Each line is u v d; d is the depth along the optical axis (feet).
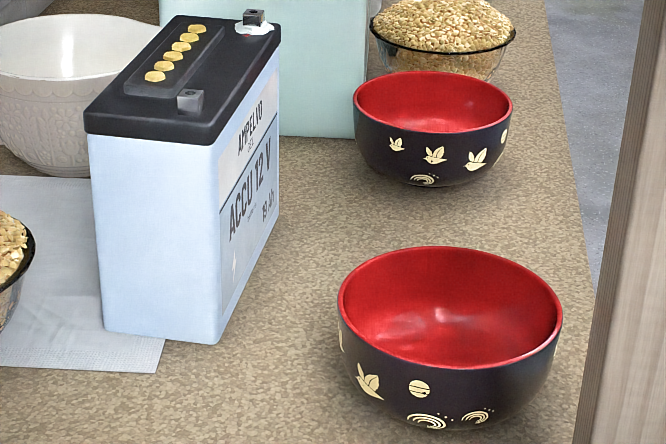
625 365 1.499
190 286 2.281
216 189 2.193
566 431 2.130
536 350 1.994
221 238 2.272
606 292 1.525
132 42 3.150
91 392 2.197
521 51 3.939
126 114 2.129
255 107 2.444
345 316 2.073
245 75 2.323
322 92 3.194
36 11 4.175
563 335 2.410
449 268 2.323
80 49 3.201
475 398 1.981
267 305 2.483
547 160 3.169
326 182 3.015
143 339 2.353
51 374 2.244
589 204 4.071
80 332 2.370
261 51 2.446
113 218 2.236
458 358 2.280
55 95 2.763
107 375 2.246
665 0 1.270
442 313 2.351
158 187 2.183
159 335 2.355
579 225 2.841
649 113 1.328
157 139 2.130
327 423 2.132
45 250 2.661
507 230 2.809
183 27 2.508
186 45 2.388
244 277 2.526
